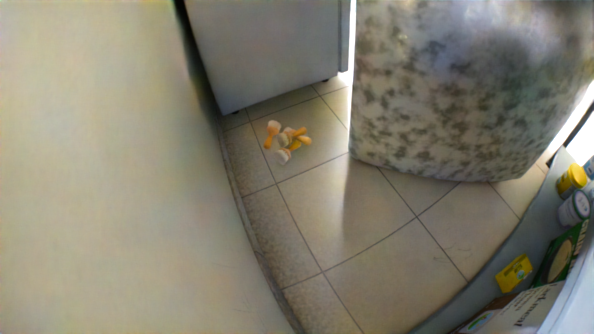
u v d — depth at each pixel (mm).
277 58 877
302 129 828
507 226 566
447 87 461
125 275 75
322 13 841
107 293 50
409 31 410
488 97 439
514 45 336
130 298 66
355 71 548
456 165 625
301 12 796
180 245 178
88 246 57
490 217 604
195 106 555
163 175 217
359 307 454
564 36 270
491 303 304
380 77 511
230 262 301
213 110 909
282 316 365
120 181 122
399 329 394
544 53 316
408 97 517
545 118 430
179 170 280
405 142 620
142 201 146
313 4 796
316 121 940
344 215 660
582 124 520
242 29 725
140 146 181
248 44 775
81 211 64
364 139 674
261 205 679
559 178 501
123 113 160
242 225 548
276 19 767
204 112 671
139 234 117
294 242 597
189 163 342
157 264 119
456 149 578
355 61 531
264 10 721
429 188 712
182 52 547
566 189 446
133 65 204
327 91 1075
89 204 74
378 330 399
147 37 269
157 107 267
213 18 642
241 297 247
